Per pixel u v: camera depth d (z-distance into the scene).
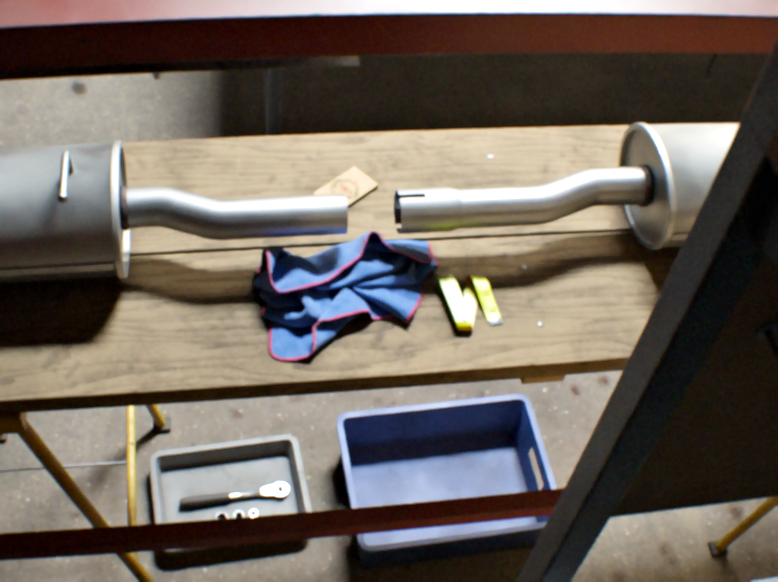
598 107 2.868
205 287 1.365
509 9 0.768
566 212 1.398
